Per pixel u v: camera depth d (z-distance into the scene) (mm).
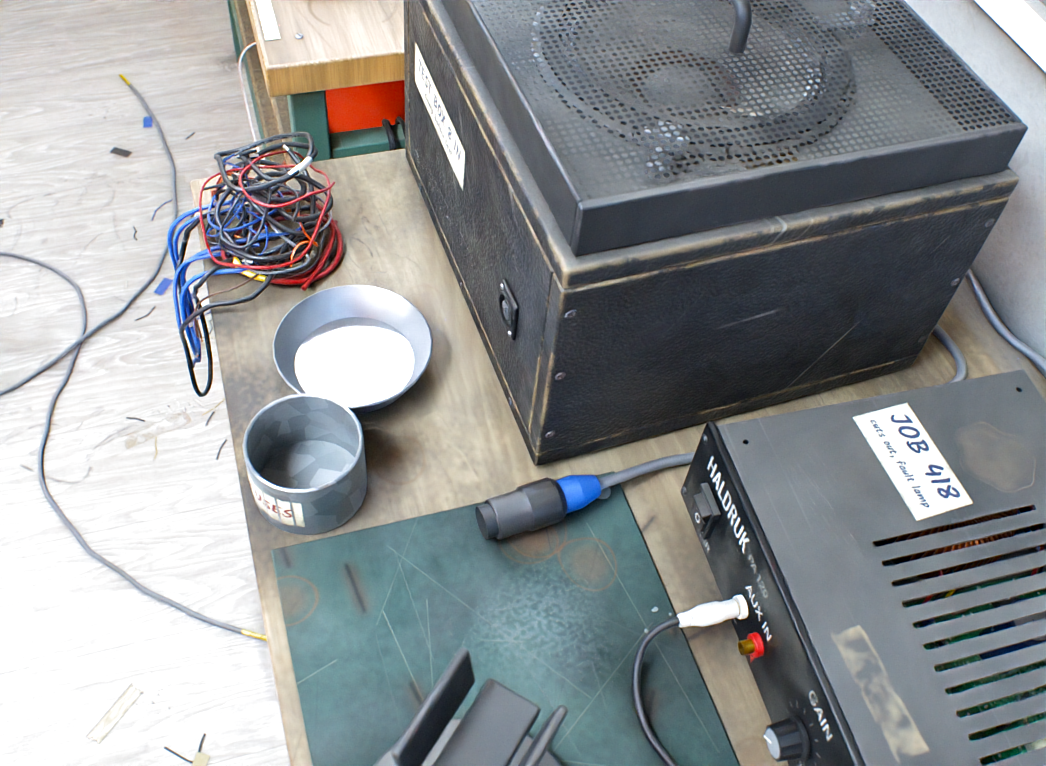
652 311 578
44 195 1908
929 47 641
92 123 2048
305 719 554
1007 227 777
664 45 600
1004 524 575
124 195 1925
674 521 657
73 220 1873
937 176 587
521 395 659
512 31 654
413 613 599
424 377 712
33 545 1460
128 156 1994
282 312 738
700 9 629
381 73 874
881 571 550
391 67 873
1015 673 585
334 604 598
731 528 588
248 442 611
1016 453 608
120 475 1546
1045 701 509
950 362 763
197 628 1406
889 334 698
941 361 763
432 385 708
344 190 823
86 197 1914
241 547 1490
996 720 501
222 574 1460
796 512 569
